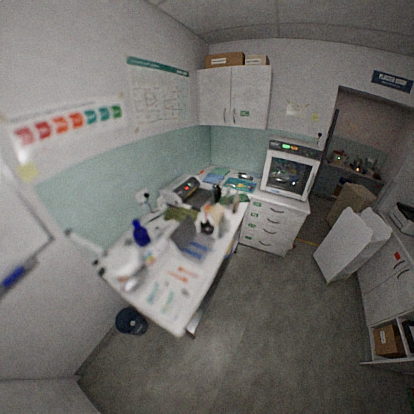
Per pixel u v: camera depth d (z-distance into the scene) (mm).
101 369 784
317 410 496
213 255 871
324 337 959
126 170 887
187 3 473
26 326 390
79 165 593
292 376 758
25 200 386
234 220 1119
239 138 1668
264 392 697
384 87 604
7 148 280
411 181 821
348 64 670
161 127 1042
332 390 577
